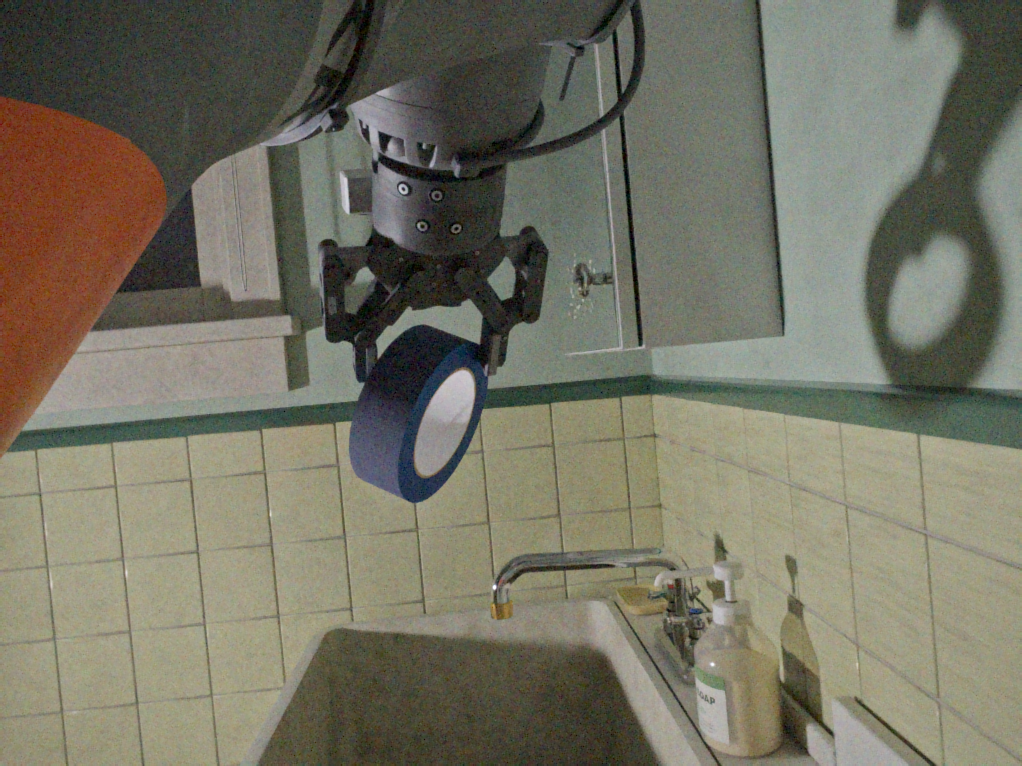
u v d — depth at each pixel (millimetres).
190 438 1234
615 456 1275
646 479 1278
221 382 1227
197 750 1242
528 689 1225
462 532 1261
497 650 1225
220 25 149
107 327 1261
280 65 185
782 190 726
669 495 1216
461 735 1217
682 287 743
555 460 1271
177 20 135
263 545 1245
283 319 1186
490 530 1266
